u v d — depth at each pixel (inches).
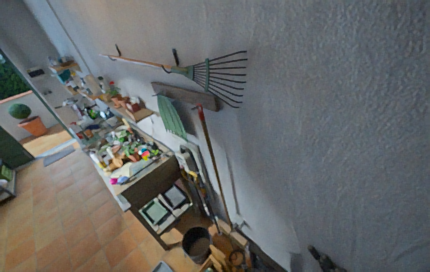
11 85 204.35
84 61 87.36
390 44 12.61
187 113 40.54
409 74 12.78
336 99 17.07
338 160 20.37
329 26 14.46
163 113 46.10
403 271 22.45
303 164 24.34
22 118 185.38
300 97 19.45
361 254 26.04
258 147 29.19
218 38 22.83
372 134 16.55
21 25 124.93
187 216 84.80
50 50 138.80
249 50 20.70
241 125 29.10
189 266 68.07
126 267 72.32
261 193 36.73
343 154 19.59
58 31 91.57
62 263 78.95
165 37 30.50
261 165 31.38
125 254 76.53
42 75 138.36
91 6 45.33
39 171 141.99
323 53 15.78
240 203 47.32
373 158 17.59
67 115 159.97
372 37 13.03
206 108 31.91
